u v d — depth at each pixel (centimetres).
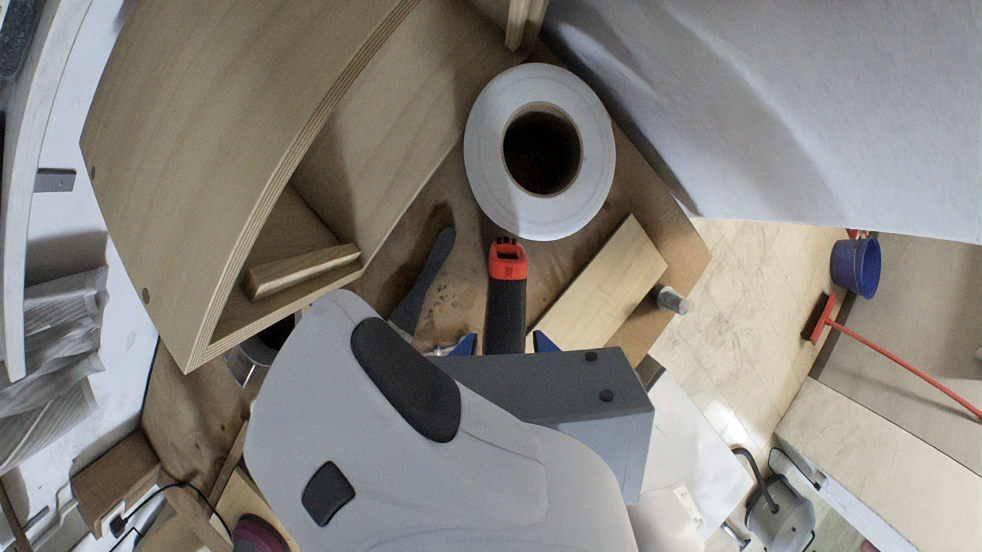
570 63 48.4
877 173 15.1
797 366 142.5
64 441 20.1
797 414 136.0
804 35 15.1
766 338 139.3
